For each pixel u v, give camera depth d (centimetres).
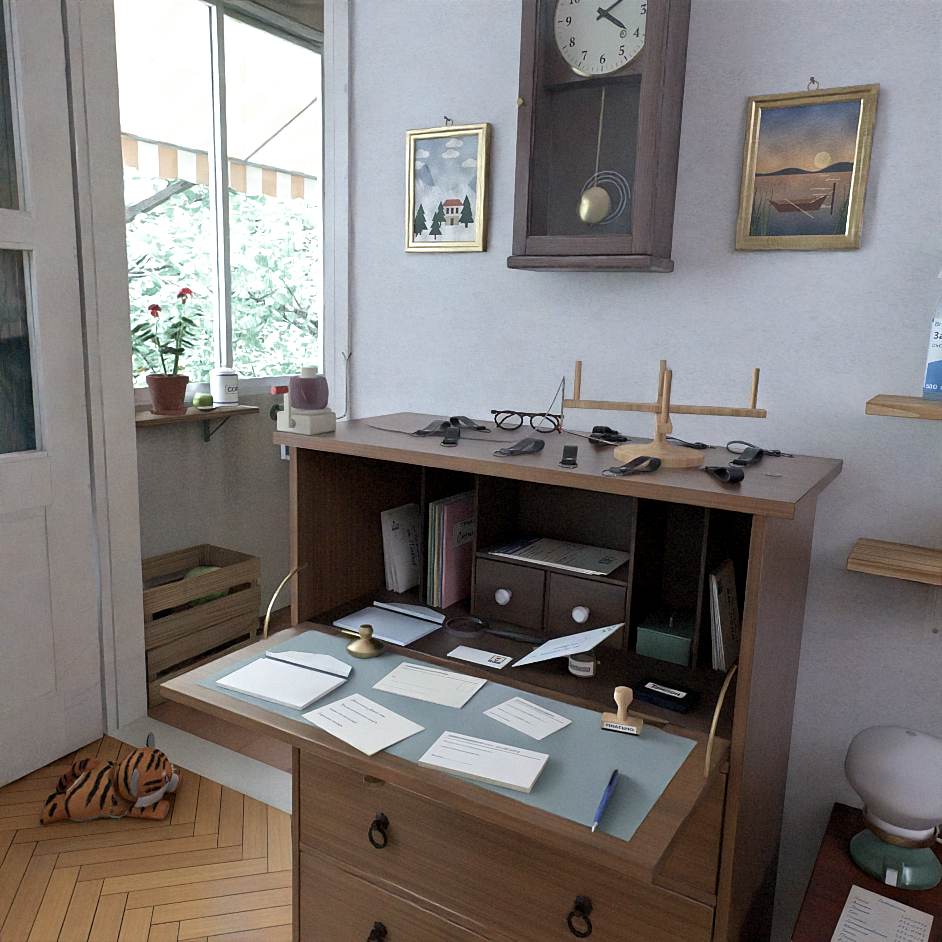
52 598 236.3
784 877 158.0
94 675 252.3
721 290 148.2
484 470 128.7
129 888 194.5
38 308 222.7
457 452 134.8
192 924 184.0
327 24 181.2
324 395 149.1
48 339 226.5
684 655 141.5
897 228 133.1
